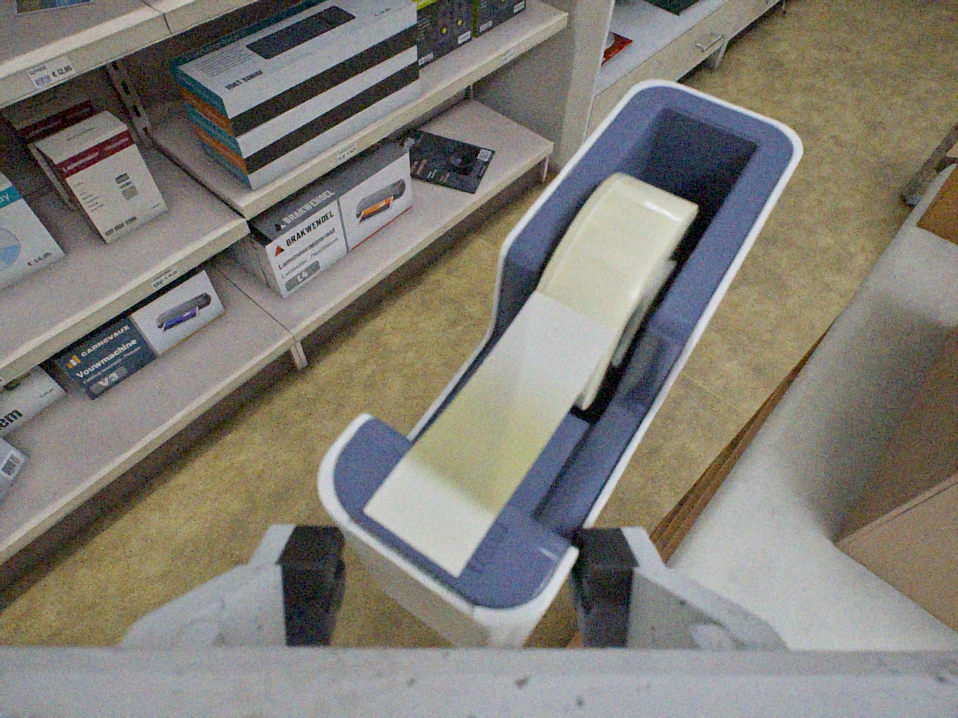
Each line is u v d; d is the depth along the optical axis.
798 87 2.420
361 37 1.150
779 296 1.787
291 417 1.512
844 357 0.392
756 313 1.748
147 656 0.076
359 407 1.534
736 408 1.565
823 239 1.930
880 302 0.420
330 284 1.553
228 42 1.101
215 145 1.156
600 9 1.597
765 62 2.519
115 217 1.102
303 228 1.427
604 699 0.070
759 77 2.453
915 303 0.420
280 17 1.157
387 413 1.527
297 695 0.070
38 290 1.055
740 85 2.416
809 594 0.307
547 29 1.567
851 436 0.359
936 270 0.439
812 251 1.898
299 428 1.496
